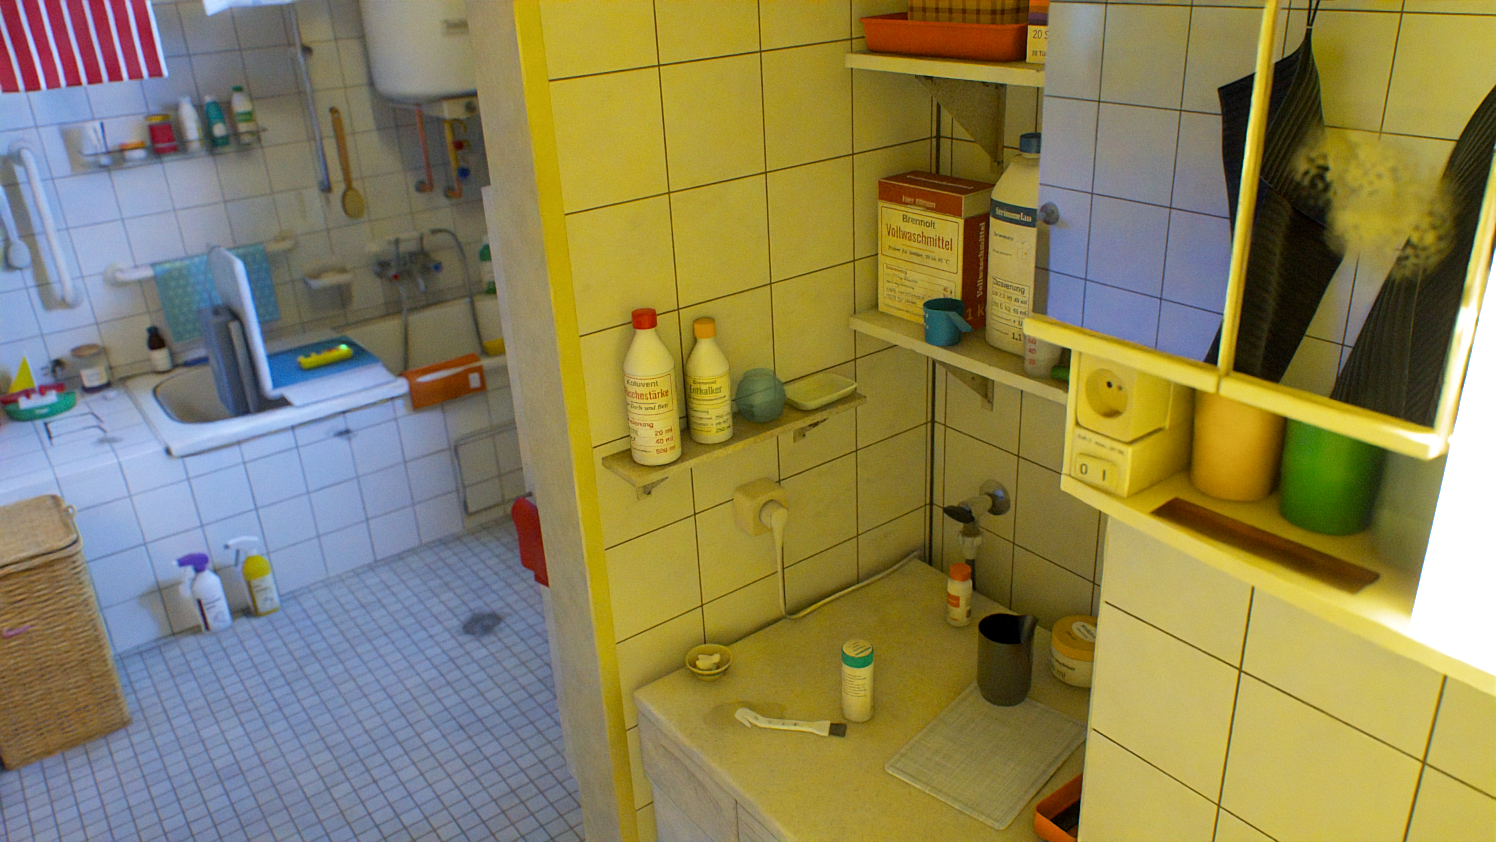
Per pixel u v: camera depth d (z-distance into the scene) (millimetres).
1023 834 1301
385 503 3580
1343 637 884
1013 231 1382
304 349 3734
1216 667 992
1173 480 878
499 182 1373
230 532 3311
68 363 3541
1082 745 1432
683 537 1591
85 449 3142
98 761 2801
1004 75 1269
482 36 1296
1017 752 1420
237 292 3311
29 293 3421
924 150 1641
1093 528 1623
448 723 2865
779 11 1418
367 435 3474
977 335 1516
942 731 1464
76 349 3489
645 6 1306
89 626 2778
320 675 3079
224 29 3517
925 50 1377
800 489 1702
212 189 3636
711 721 1512
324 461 3417
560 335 1370
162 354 3634
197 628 3322
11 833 2587
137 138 3466
